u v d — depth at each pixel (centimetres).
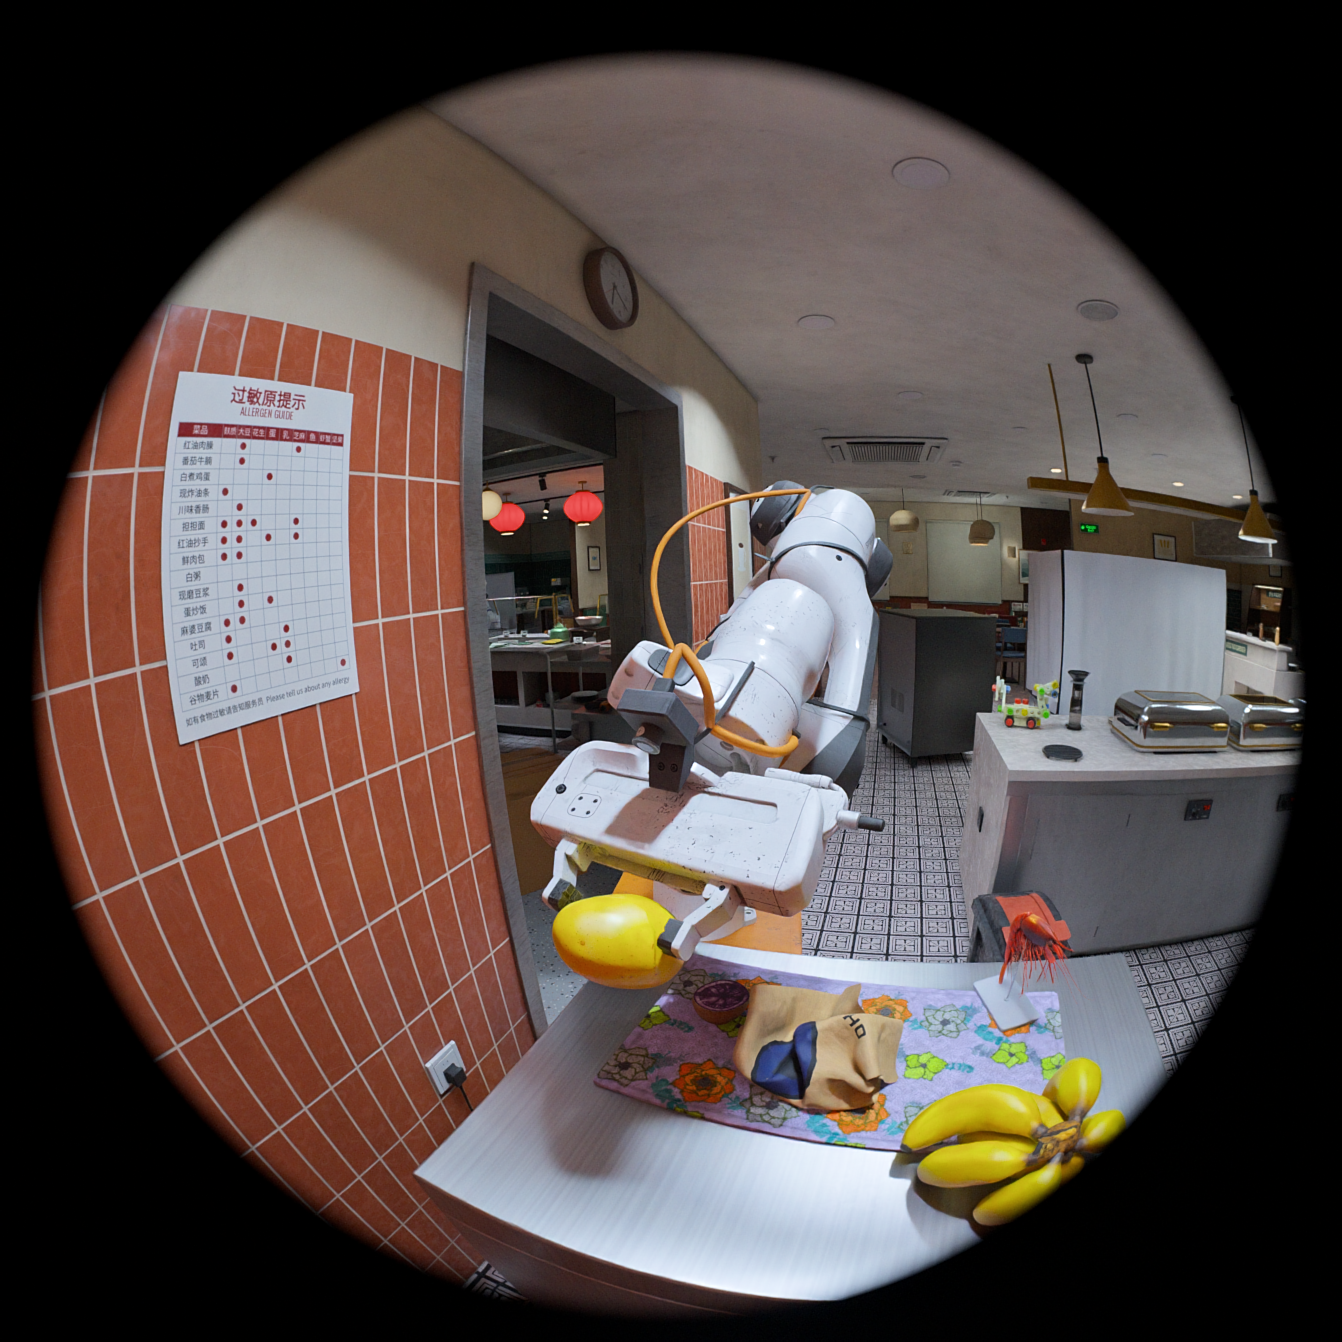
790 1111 39.8
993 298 138.0
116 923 32.7
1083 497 516.9
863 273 140.5
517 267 93.7
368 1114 62.4
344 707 69.7
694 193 102.0
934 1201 25.9
